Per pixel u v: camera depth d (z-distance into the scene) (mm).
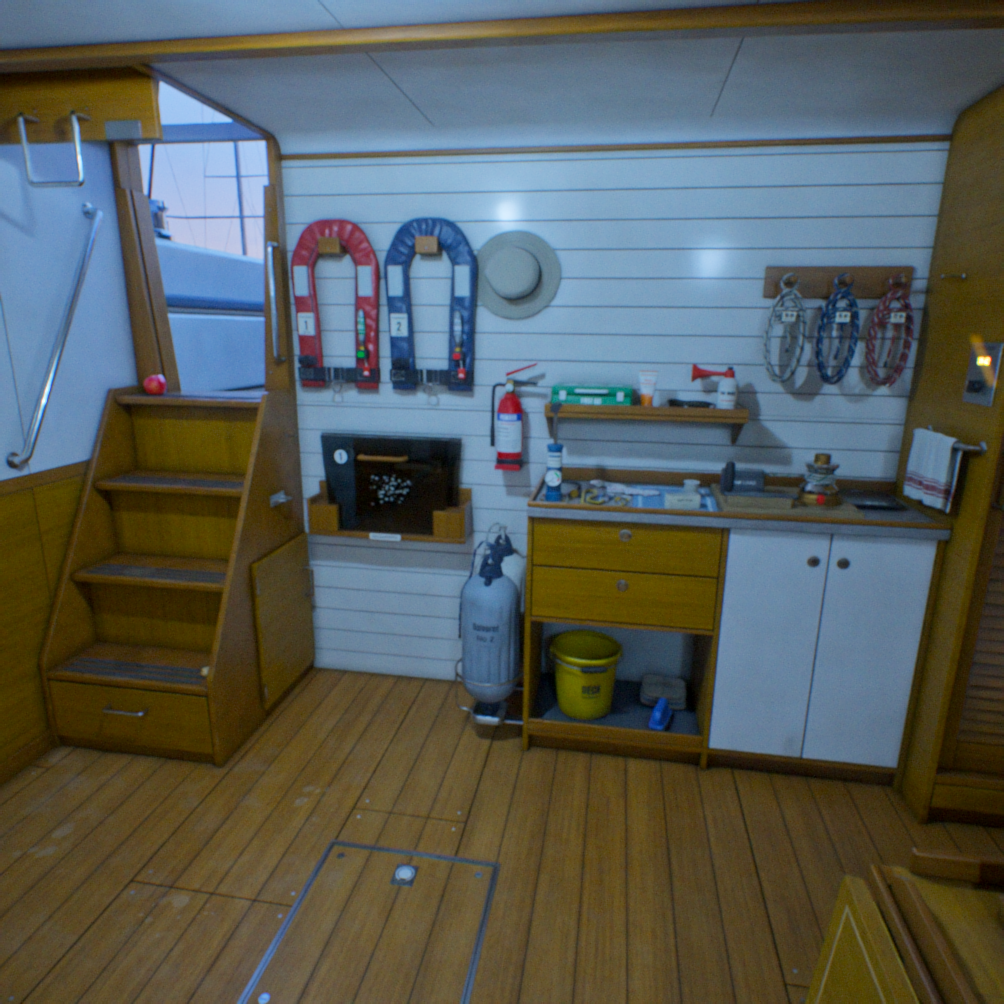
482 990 1491
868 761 2143
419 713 2561
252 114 2112
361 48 1529
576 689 2341
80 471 2385
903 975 784
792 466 2365
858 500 2172
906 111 2000
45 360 2215
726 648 2129
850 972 865
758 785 2178
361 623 2805
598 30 1415
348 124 2203
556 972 1535
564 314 2367
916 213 2116
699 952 1589
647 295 2306
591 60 1657
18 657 2174
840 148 2107
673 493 2111
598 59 1650
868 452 2312
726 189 2187
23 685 2199
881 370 2242
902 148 2080
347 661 2861
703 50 1589
